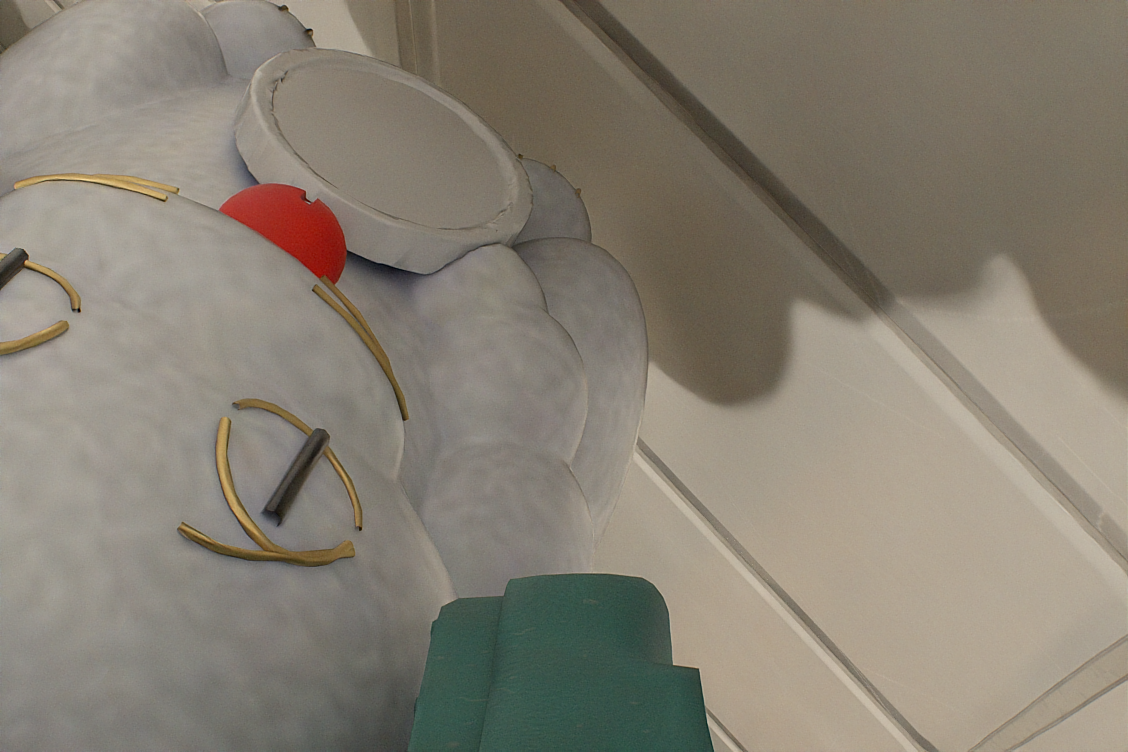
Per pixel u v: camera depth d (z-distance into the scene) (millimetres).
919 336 190
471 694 94
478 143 194
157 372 115
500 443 161
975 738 263
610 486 190
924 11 148
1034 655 224
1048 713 233
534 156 245
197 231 123
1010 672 234
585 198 241
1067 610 206
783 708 340
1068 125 143
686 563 325
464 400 162
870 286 191
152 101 182
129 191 124
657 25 189
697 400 260
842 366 211
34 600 106
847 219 185
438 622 103
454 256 168
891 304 190
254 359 120
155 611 108
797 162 185
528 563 152
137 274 120
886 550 240
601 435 186
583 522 160
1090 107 139
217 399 116
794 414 234
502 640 98
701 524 301
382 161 176
